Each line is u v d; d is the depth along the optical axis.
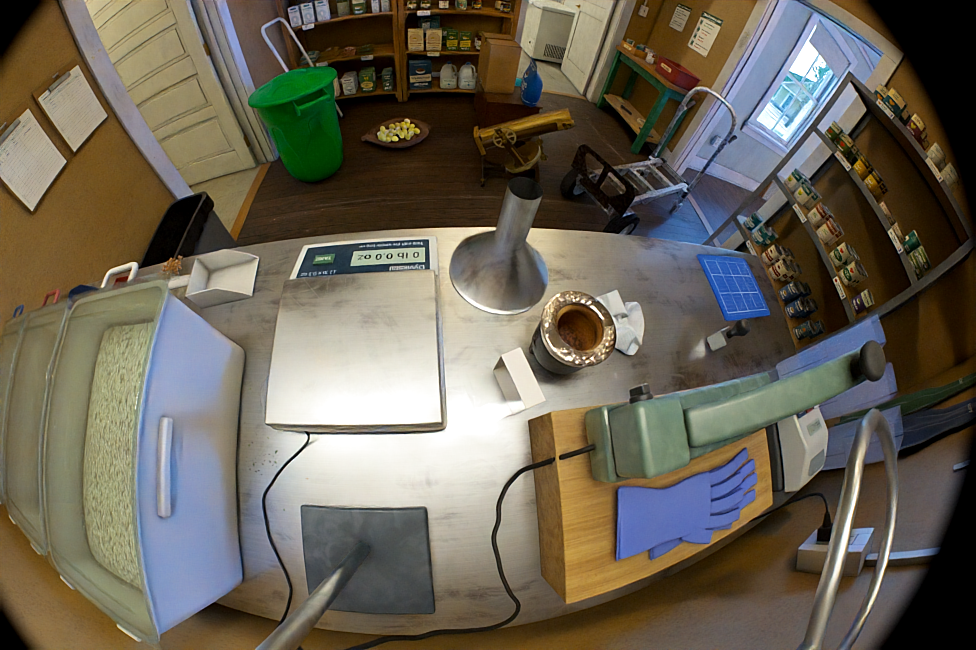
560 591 0.248
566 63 2.711
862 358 0.107
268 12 1.127
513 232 0.372
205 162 1.622
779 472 0.297
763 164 1.913
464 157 1.889
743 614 0.149
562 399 0.413
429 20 1.650
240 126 1.496
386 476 0.362
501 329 0.451
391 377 0.343
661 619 0.226
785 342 0.482
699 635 0.159
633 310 0.459
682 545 0.247
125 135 0.540
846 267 0.559
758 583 0.186
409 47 1.758
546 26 2.489
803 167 0.813
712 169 2.172
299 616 0.125
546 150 2.001
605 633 0.241
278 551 0.305
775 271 0.994
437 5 1.576
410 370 0.348
